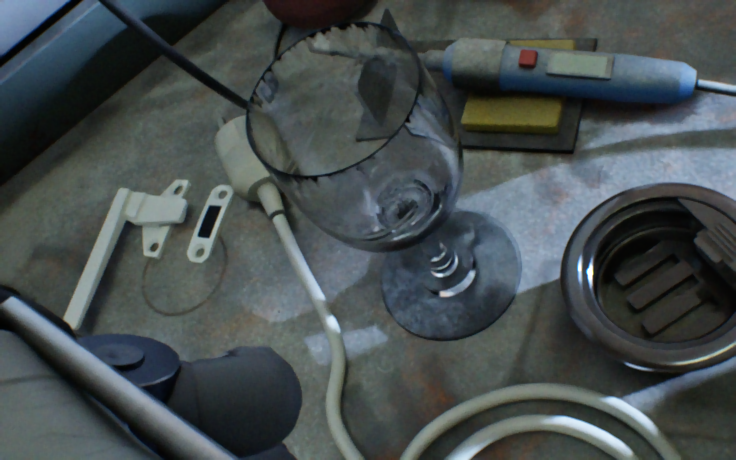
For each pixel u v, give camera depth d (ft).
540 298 1.153
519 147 1.276
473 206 1.269
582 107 1.272
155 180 1.571
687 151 1.178
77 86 1.685
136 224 1.486
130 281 1.467
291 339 1.277
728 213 0.984
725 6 1.273
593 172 1.219
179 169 1.560
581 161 1.236
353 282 1.285
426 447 1.096
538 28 1.394
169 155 1.590
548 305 1.143
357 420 1.168
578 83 1.197
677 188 1.025
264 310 1.324
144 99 1.703
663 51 1.276
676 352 0.928
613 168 1.209
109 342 0.304
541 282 1.164
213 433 0.295
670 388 1.026
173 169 1.567
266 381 0.308
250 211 1.440
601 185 1.203
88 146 1.697
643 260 1.090
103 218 1.574
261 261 1.375
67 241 1.581
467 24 1.461
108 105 1.739
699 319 1.025
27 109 1.655
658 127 1.214
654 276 1.104
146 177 1.584
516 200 1.246
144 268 1.469
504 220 1.236
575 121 1.259
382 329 1.224
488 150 1.310
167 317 1.393
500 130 1.293
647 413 1.024
